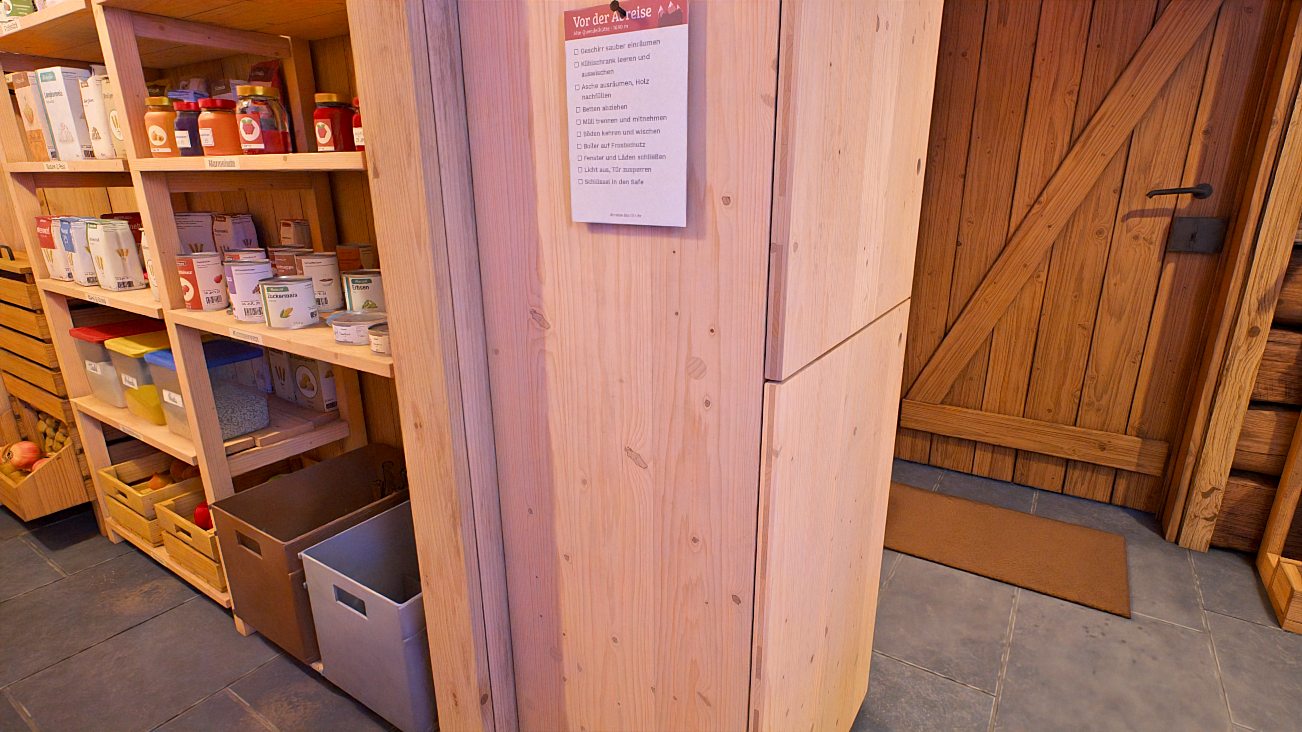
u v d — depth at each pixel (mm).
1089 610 1633
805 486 768
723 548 739
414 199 769
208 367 1442
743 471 698
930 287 2265
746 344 658
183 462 1957
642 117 647
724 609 761
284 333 1117
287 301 1129
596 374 777
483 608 950
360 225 1542
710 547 749
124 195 2206
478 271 842
